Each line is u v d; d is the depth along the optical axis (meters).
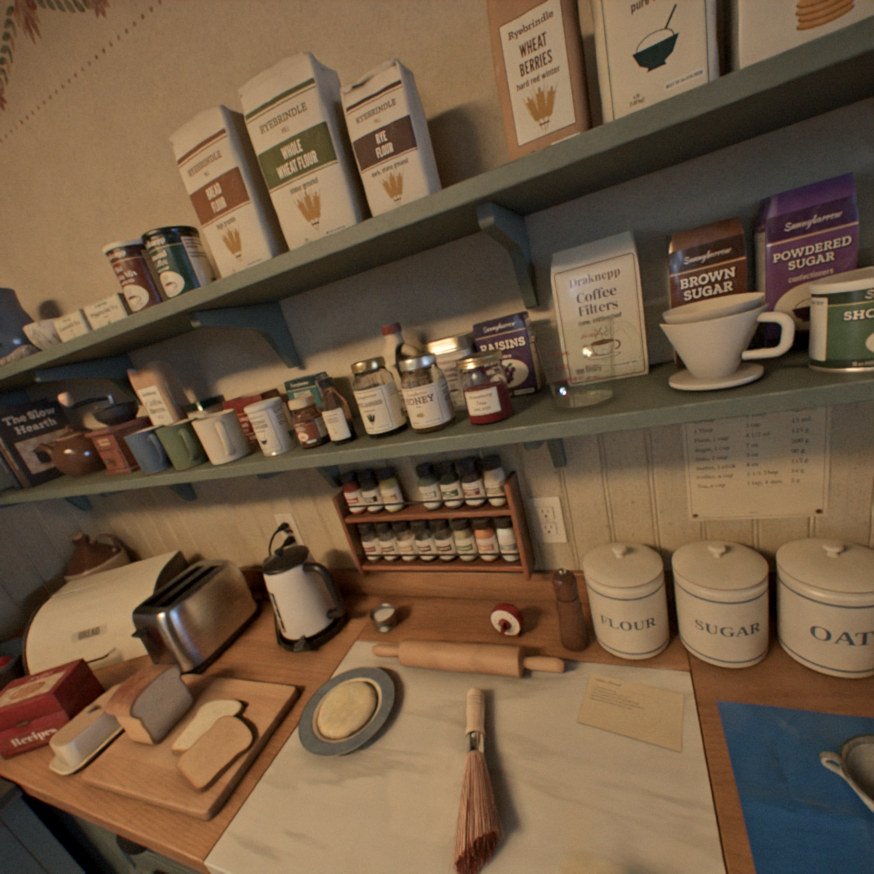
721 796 0.570
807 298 0.576
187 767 0.778
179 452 0.907
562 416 0.592
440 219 0.560
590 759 0.654
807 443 0.705
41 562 1.462
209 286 0.687
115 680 1.140
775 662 0.723
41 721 0.958
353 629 1.085
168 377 1.030
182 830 0.713
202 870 0.675
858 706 0.628
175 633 1.033
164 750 0.851
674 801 0.578
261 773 0.774
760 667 0.721
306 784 0.733
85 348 0.864
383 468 1.010
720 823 0.544
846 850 0.492
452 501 0.937
